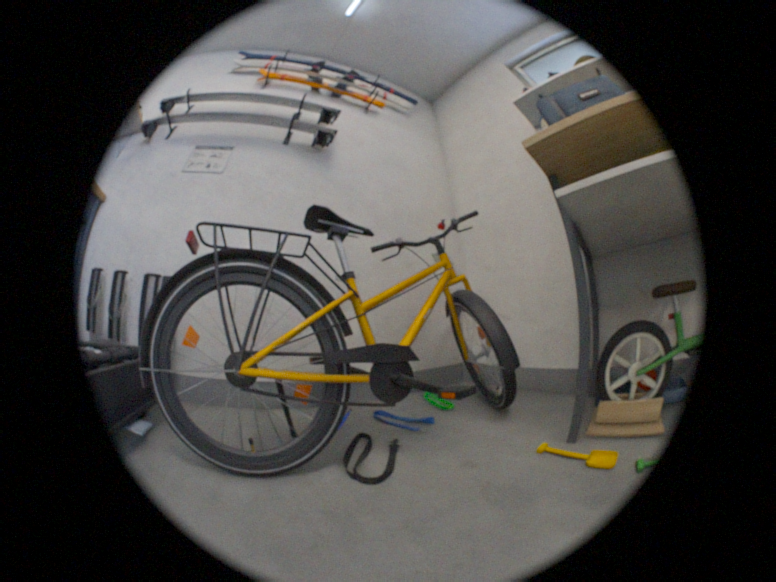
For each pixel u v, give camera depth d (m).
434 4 0.453
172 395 0.238
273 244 0.800
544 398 0.696
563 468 0.242
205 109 0.574
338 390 0.442
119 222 0.337
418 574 0.088
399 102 1.279
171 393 0.238
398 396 0.483
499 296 1.098
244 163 0.741
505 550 0.098
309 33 0.717
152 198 0.463
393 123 1.303
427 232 1.265
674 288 0.170
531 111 0.689
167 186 0.511
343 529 0.186
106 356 0.124
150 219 0.467
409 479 0.347
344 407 0.435
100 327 0.243
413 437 0.559
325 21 0.616
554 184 0.442
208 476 0.204
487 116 1.111
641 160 0.124
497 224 1.124
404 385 0.469
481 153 1.203
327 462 0.401
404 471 0.380
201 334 0.592
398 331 1.056
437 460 0.418
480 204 1.235
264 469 0.286
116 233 0.329
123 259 0.371
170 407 0.223
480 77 1.083
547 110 0.359
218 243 0.669
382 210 1.115
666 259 0.286
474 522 0.185
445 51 0.996
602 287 0.593
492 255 1.154
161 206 0.501
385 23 0.714
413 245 0.872
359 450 0.478
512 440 0.446
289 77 0.799
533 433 0.449
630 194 0.213
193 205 0.603
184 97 0.393
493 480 0.295
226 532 0.088
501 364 0.563
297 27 0.606
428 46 0.963
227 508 0.146
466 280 0.790
